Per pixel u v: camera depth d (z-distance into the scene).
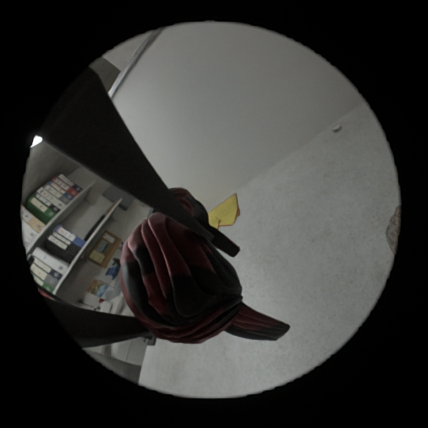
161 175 0.960
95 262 1.714
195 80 0.641
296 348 0.314
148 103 0.713
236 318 0.097
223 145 0.814
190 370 0.453
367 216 0.370
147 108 0.728
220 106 0.700
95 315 0.073
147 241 0.086
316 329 0.312
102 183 2.322
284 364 0.307
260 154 0.824
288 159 0.782
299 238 0.488
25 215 1.157
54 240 1.291
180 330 0.074
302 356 0.294
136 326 0.084
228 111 0.711
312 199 0.538
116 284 1.526
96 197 2.141
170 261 0.076
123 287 0.083
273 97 0.654
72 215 1.784
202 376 0.413
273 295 0.438
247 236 0.665
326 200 0.494
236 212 0.816
